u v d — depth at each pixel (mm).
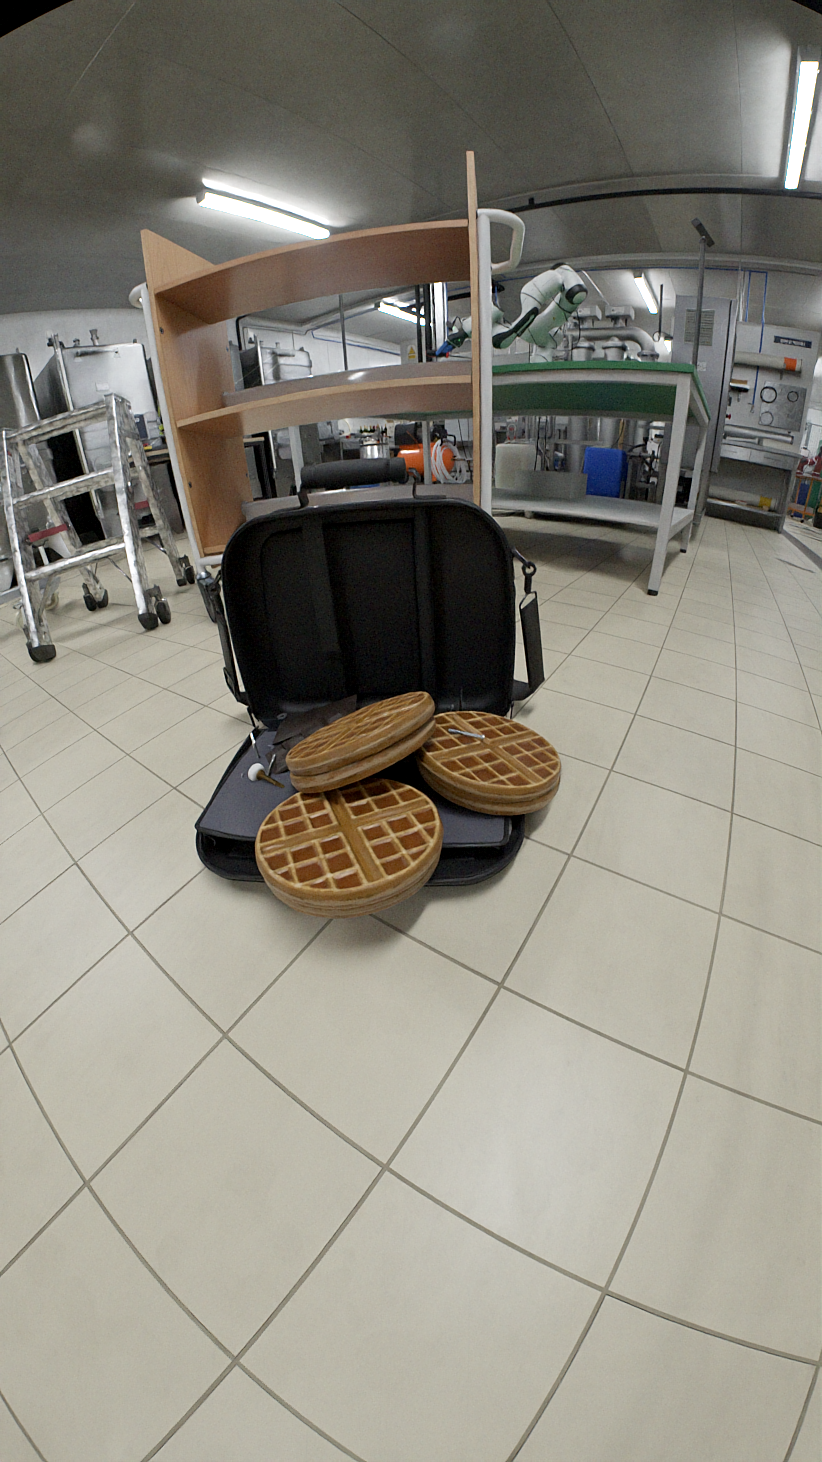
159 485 3445
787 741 640
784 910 398
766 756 609
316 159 1479
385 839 377
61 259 1757
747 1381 111
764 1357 120
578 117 1063
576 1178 243
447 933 415
